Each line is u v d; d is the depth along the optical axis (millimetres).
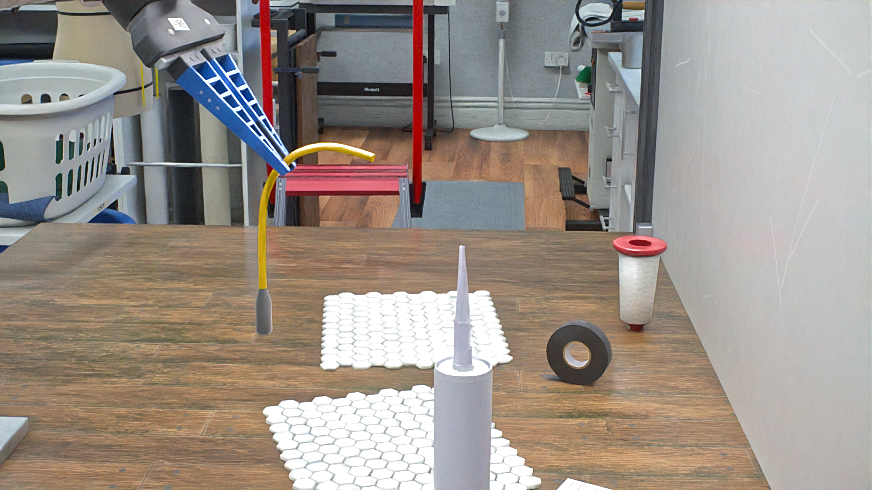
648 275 1679
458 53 7536
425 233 2192
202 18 1012
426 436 1373
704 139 1677
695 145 1746
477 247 2110
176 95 4717
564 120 7595
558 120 7598
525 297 1855
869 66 967
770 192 1294
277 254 2062
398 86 7105
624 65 4027
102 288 1882
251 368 1576
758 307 1340
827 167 1082
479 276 1953
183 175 4811
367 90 7124
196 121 5085
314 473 1284
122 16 970
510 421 1425
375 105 7655
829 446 1060
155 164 4733
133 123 4830
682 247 1843
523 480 1271
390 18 7153
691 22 1792
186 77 961
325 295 1858
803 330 1153
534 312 1790
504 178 6348
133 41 950
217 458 1327
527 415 1441
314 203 4952
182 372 1561
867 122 971
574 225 5326
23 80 2916
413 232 2198
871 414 949
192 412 1442
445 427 997
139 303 1816
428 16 6957
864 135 978
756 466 1315
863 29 984
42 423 1408
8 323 1729
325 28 7182
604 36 4886
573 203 5858
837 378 1041
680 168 1873
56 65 2908
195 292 1867
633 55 3995
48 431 1387
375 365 1584
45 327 1714
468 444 996
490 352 1621
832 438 1052
